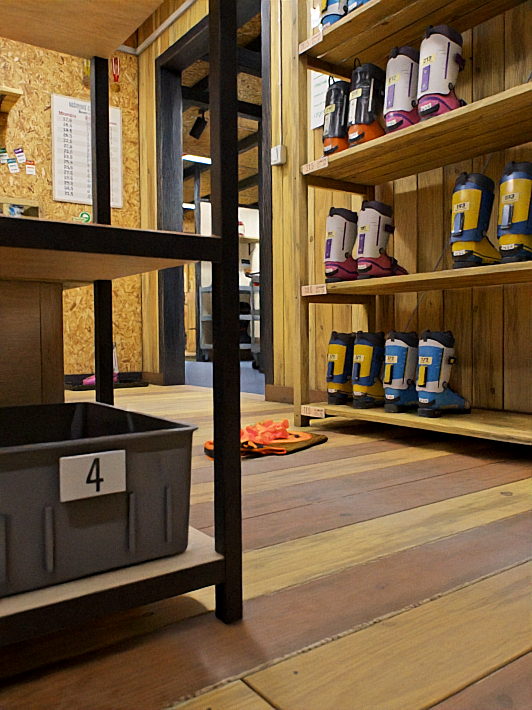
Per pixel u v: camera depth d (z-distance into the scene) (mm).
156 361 4094
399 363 1924
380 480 1379
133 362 4242
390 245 2357
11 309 1000
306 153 2172
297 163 2157
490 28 1980
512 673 595
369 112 1982
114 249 612
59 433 964
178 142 4026
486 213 1700
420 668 605
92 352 4069
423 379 1816
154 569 661
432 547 946
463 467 1505
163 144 3962
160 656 632
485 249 1720
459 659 621
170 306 4014
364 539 985
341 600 761
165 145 3971
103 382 1015
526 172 1587
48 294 1035
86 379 3922
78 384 3977
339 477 1412
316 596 773
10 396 1002
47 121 3869
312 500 1219
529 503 1184
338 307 2608
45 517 605
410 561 889
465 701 550
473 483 1344
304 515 1118
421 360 1842
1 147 3712
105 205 1011
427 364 1822
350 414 1978
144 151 4170
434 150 1917
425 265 2220
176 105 4012
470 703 547
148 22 4068
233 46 691
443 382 1809
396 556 910
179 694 565
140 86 4198
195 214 7500
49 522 605
